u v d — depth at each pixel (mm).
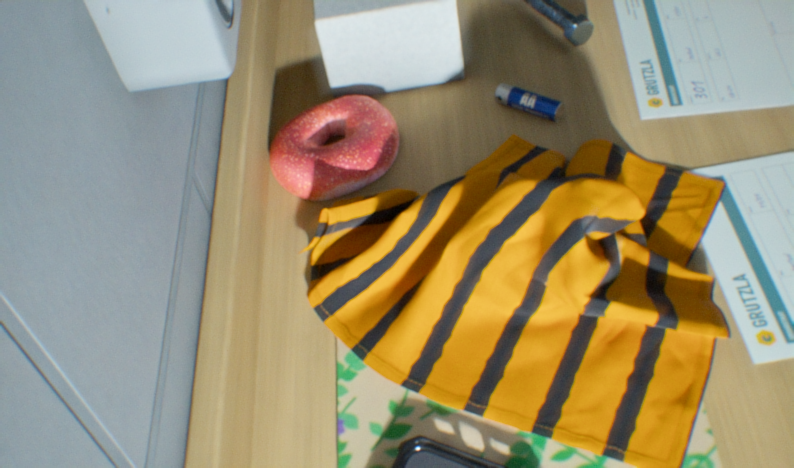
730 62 683
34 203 346
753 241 578
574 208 529
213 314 527
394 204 619
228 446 489
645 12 733
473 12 765
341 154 641
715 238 584
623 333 546
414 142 678
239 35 690
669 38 709
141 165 465
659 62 694
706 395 518
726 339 538
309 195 644
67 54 393
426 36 679
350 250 616
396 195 621
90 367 376
